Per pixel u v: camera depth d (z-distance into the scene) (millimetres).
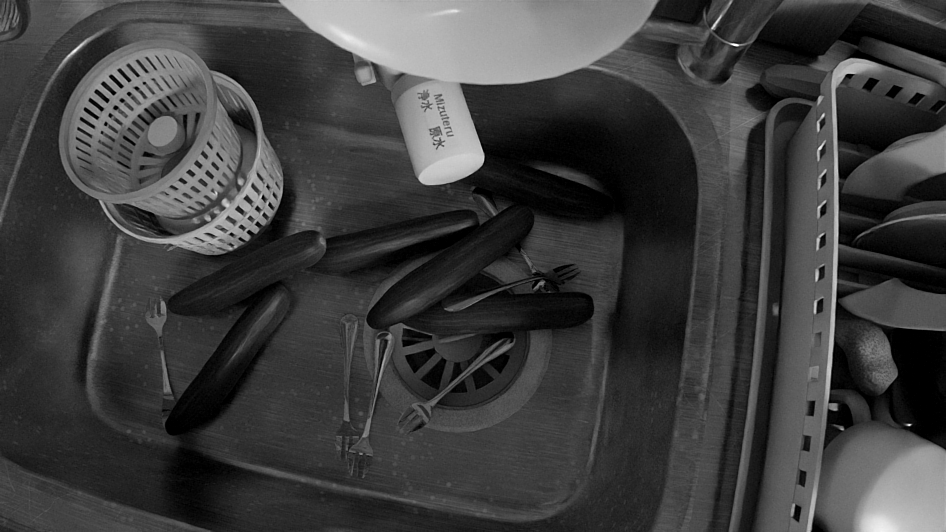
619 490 490
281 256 551
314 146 640
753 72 459
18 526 389
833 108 343
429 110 309
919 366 339
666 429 424
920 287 418
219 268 616
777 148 441
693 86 456
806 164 385
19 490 397
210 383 555
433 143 306
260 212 560
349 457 566
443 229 583
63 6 482
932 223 345
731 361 414
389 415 586
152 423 583
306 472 572
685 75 456
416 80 313
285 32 482
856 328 327
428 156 307
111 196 411
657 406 452
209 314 606
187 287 582
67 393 552
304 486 560
